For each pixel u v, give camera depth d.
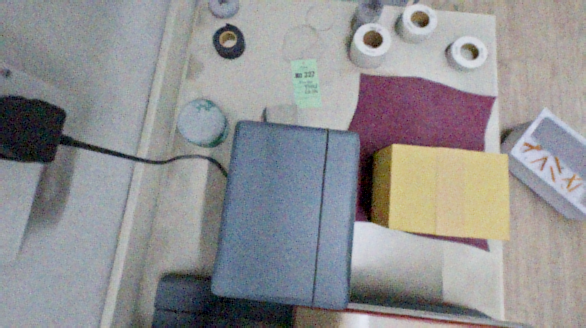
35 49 0.211
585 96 1.306
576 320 1.126
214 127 0.379
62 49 0.234
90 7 0.259
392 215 0.325
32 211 0.223
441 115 0.428
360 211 0.400
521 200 1.216
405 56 0.448
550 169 1.223
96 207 0.297
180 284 0.340
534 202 1.214
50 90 0.193
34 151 0.166
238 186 0.177
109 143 0.307
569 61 1.339
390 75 0.441
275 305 0.335
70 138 0.200
